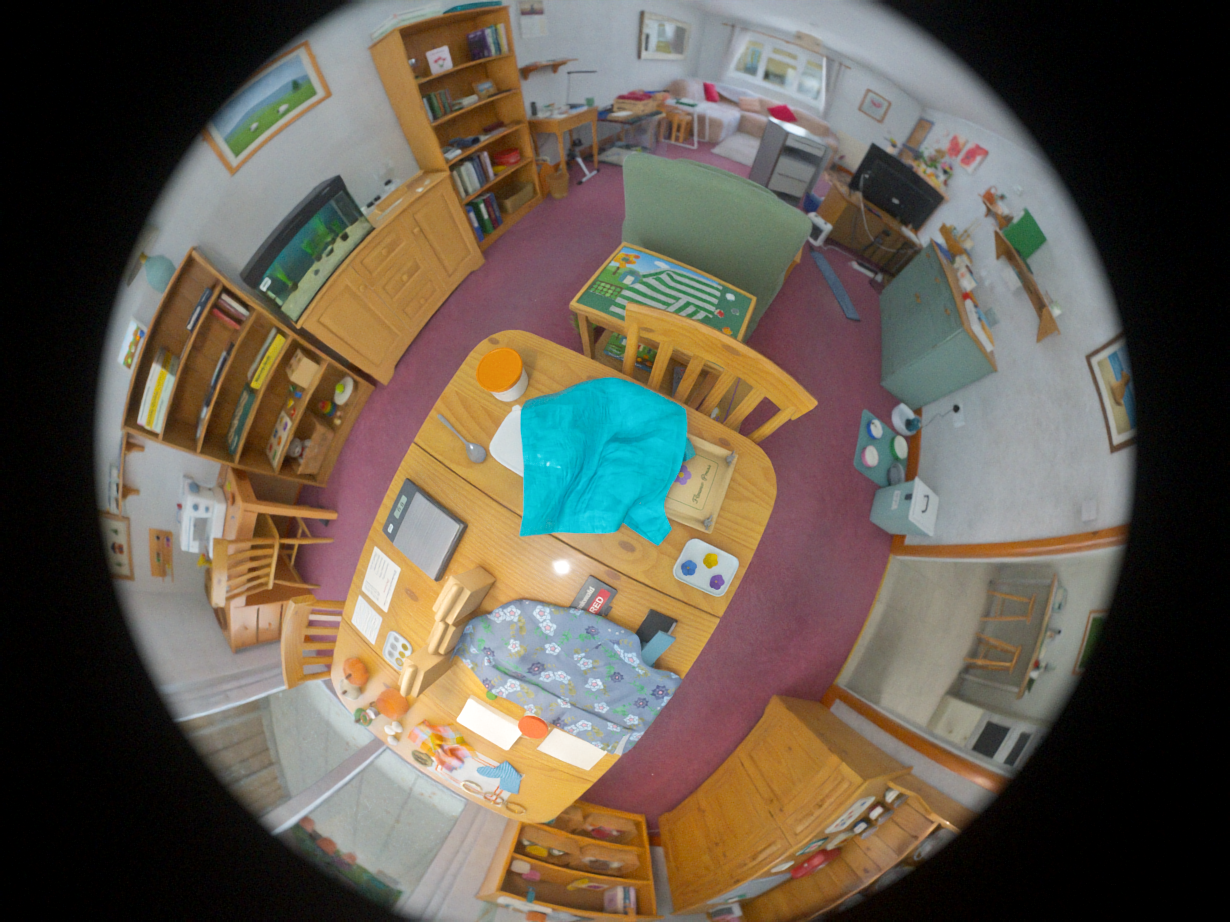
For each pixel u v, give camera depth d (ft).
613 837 2.230
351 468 4.472
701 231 2.995
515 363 1.949
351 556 4.050
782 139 4.077
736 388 4.715
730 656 3.786
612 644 1.705
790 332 5.214
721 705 3.538
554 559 1.900
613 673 1.688
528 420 1.842
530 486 1.736
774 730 2.838
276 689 1.616
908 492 3.451
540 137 5.194
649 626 1.766
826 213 5.603
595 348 4.412
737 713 3.472
